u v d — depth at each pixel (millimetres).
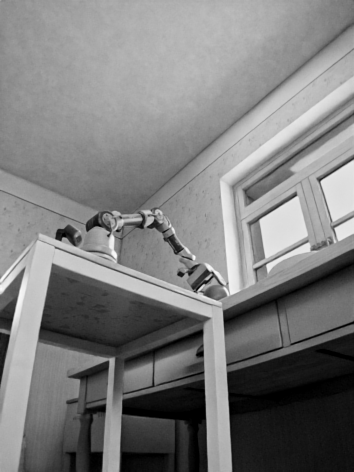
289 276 862
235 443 1764
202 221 2725
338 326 770
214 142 2991
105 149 3074
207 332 908
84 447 1477
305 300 866
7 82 2472
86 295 881
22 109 2683
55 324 1048
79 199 3615
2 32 2152
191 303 886
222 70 2465
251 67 2442
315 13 2096
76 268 711
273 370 1099
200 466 1881
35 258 656
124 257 3580
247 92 2619
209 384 836
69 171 3281
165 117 2809
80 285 836
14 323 603
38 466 2311
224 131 2927
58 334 1103
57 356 2795
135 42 2276
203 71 2472
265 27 2190
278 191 2379
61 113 2739
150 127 2890
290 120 2319
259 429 1687
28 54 2301
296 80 2408
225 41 2279
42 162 3172
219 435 757
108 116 2785
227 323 1052
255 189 2848
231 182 2779
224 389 829
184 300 875
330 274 842
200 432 1981
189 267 1357
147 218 1273
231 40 2273
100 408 1643
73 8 2059
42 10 2054
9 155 3080
